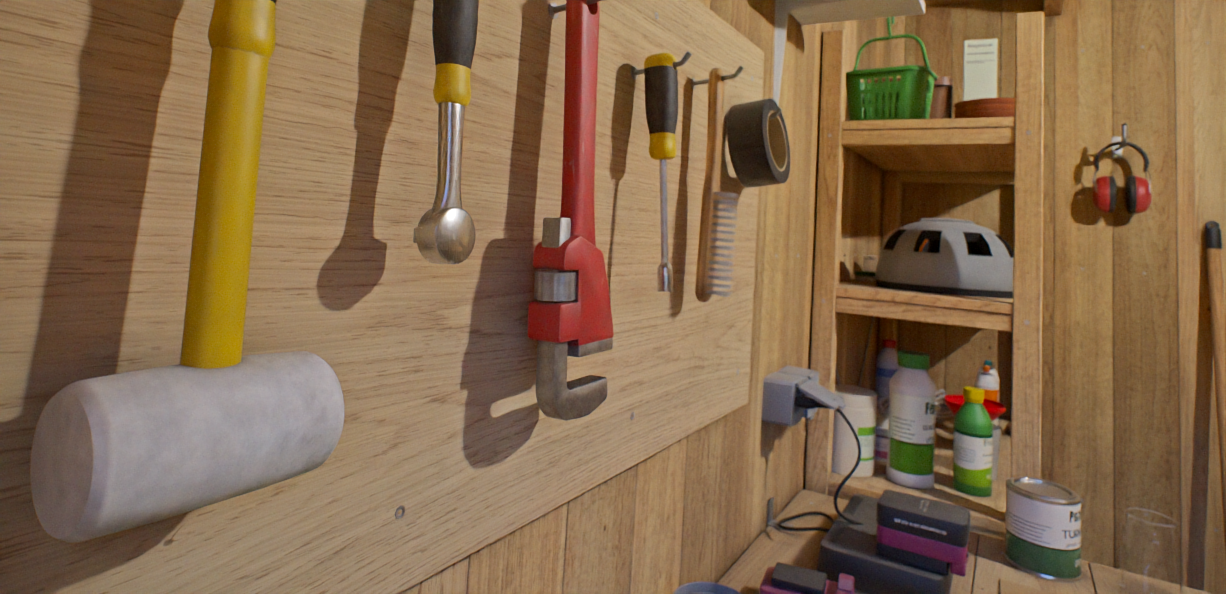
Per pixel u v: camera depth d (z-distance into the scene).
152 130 0.298
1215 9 1.754
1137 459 1.736
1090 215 1.844
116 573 0.287
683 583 0.857
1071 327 1.838
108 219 0.283
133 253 0.292
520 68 0.519
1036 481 1.099
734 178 0.912
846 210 1.649
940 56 2.086
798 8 1.148
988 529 1.173
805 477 1.337
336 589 0.381
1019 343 1.176
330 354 0.377
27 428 0.261
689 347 0.792
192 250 0.279
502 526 0.505
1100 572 1.042
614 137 0.641
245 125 0.290
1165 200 1.764
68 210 0.271
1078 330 1.829
